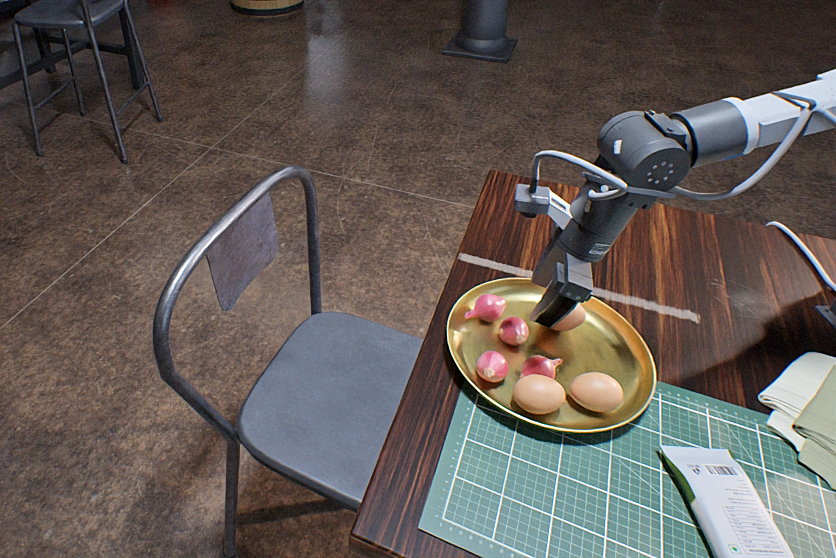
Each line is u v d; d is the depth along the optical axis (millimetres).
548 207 637
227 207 2377
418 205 2361
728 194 597
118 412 1600
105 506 1390
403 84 3324
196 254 888
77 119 3049
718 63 3479
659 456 648
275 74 3479
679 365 752
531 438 669
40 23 2377
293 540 1318
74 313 1909
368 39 3931
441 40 3888
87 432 1552
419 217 2295
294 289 1979
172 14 4460
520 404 683
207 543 1316
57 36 3387
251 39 3977
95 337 1823
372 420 1052
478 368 723
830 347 770
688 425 678
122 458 1489
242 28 4165
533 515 599
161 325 840
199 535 1331
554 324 673
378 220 2284
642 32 3935
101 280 2036
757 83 3240
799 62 3467
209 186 2506
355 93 3239
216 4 4647
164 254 2143
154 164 2664
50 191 2500
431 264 2068
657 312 827
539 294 846
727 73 3358
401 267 2058
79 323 1872
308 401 1086
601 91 3196
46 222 2319
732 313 823
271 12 4327
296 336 1209
